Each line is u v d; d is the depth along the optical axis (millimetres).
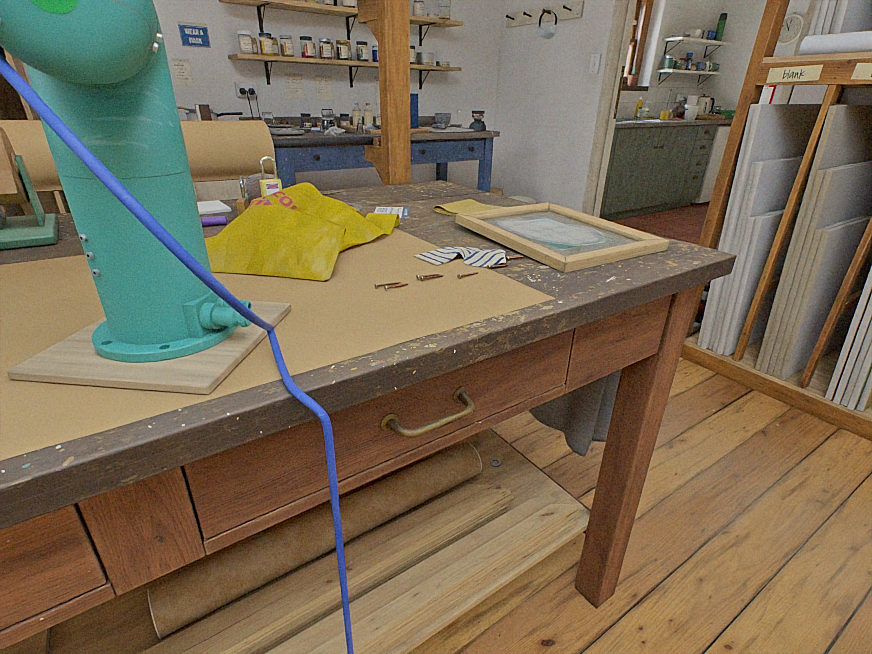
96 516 386
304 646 820
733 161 1901
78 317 528
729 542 1341
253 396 400
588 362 726
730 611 1162
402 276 668
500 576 984
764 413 1891
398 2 1179
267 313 523
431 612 886
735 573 1254
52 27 274
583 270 707
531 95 3722
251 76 2966
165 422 367
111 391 402
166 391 403
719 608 1168
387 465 558
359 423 508
